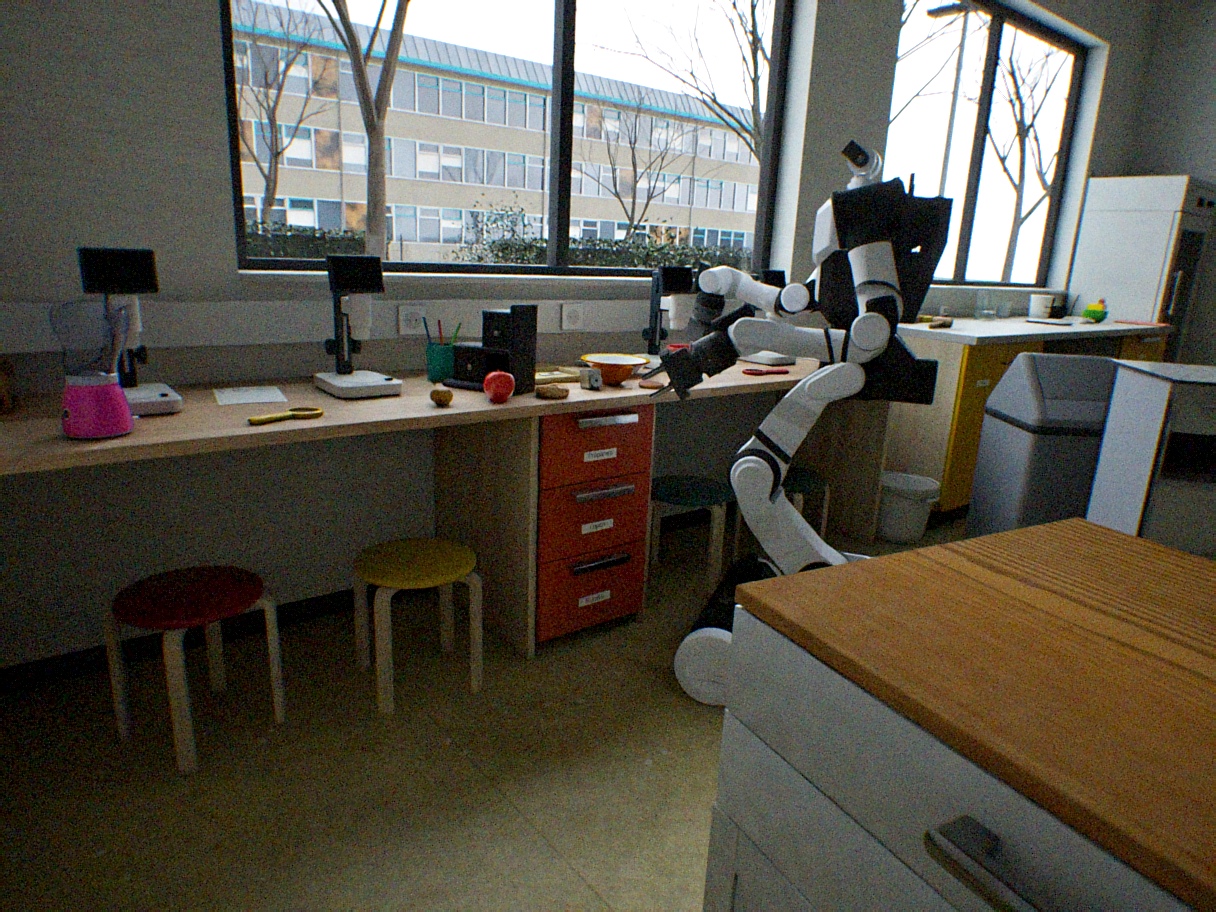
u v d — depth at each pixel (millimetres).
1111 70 4806
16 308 1689
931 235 1752
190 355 1976
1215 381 1996
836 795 715
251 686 1980
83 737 1742
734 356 1736
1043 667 685
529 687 2049
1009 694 638
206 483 2072
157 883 1363
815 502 3382
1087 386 2652
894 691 643
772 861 809
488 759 1751
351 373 2047
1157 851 470
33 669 1910
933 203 1735
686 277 2581
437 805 1597
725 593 2225
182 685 1591
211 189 1918
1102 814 500
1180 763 557
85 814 1513
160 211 1861
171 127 1835
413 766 1713
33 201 1704
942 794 607
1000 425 2820
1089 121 4852
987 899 533
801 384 1945
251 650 2151
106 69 1731
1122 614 801
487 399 1970
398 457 2408
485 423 2190
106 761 1668
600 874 1442
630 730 1887
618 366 2318
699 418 3210
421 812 1575
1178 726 603
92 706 1857
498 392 1919
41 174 1702
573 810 1605
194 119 1860
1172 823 494
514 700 1986
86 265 1555
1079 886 513
